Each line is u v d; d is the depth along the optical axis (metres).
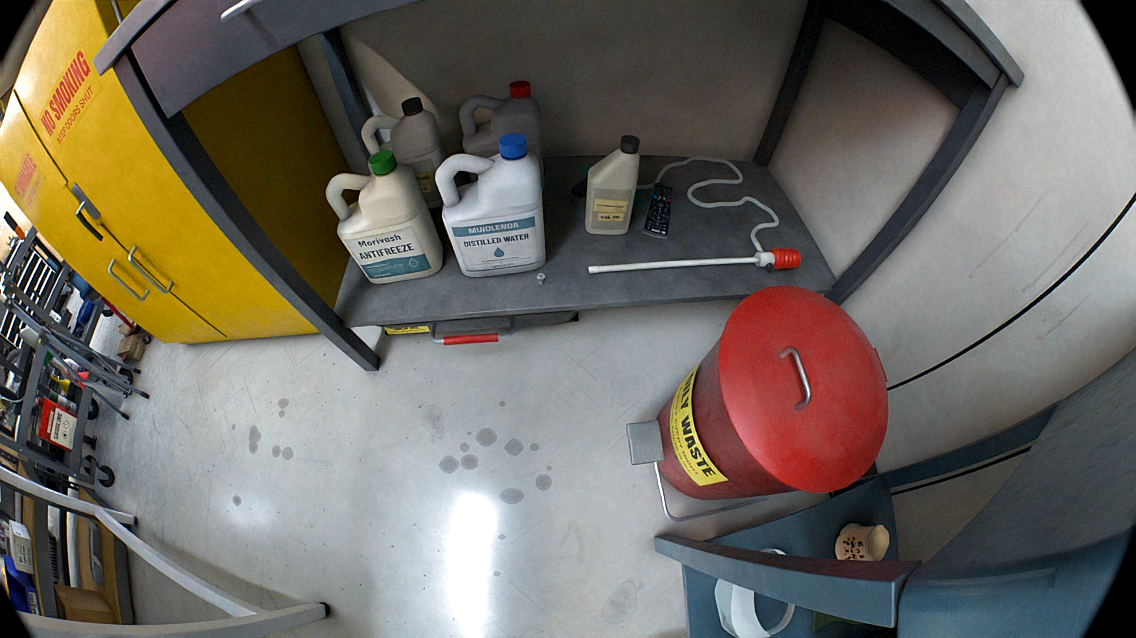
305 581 0.549
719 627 0.399
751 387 0.371
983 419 0.288
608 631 0.533
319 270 0.767
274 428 0.744
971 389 0.327
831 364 0.376
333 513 0.648
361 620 0.519
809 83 0.655
